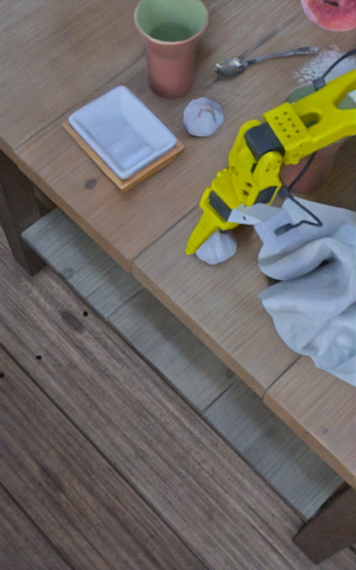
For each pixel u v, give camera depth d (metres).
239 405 1.291
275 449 1.259
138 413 1.480
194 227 0.945
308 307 0.782
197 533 1.384
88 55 1.061
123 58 1.059
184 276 0.916
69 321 1.562
